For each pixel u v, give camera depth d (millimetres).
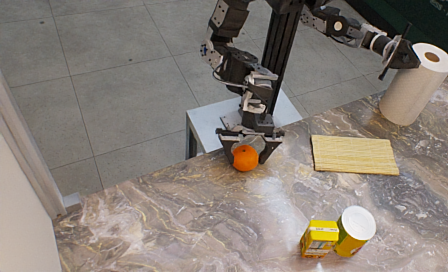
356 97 2416
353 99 2396
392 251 839
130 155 1800
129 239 748
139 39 2403
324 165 956
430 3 2550
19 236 465
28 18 2339
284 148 985
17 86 1956
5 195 458
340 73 2558
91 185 1656
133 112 1984
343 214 768
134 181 838
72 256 706
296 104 2264
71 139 1799
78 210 769
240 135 1400
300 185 915
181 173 875
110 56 2245
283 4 934
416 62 961
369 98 1193
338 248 793
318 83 2440
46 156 1712
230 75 887
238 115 1478
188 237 773
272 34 1087
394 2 2815
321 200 896
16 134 559
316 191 911
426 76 989
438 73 975
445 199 969
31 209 586
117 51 2286
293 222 842
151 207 803
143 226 771
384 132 1098
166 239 762
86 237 735
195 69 2309
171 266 728
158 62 2289
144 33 2454
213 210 826
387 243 850
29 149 584
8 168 517
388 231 872
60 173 1668
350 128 1083
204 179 875
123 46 2328
